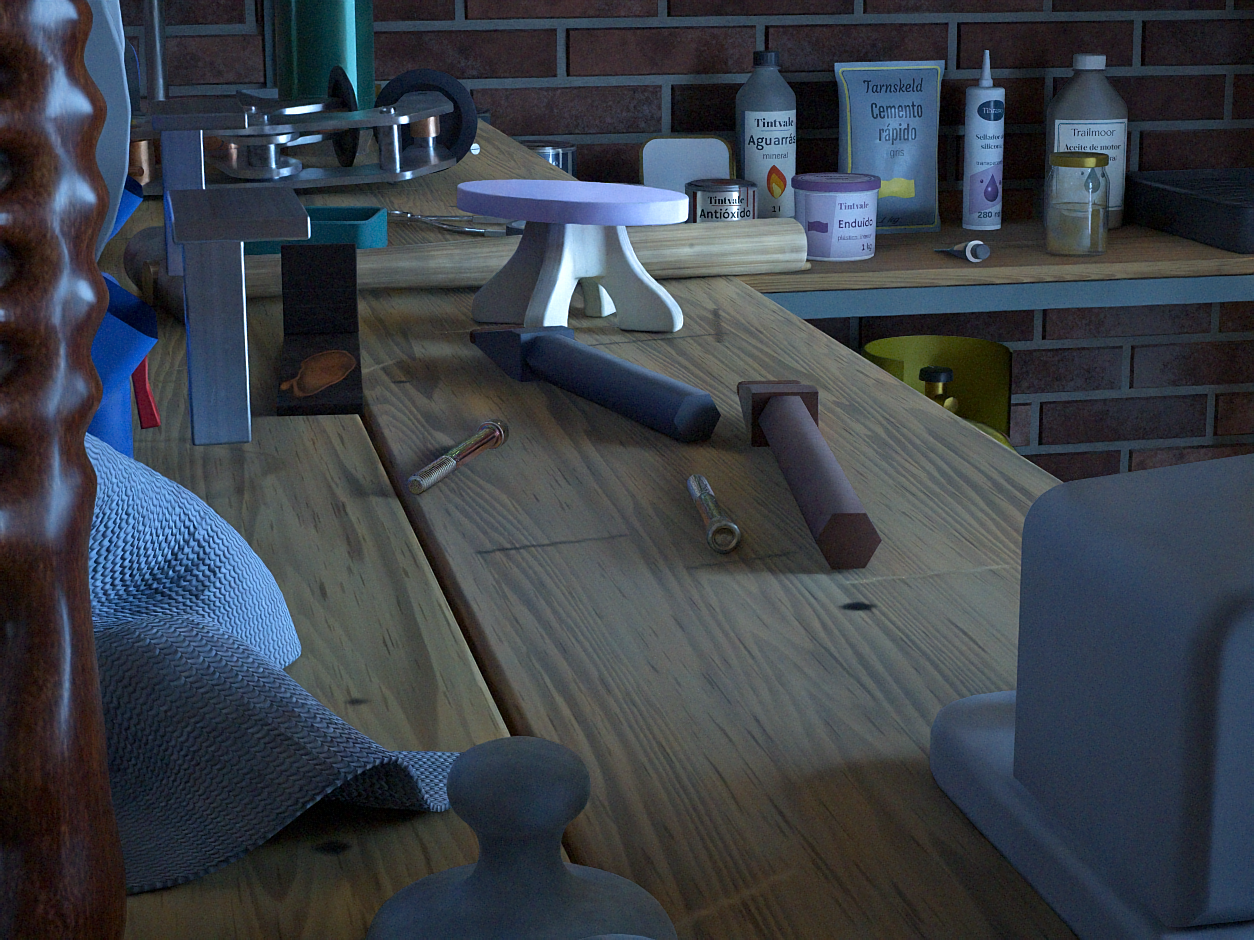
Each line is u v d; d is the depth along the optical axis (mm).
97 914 383
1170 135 3266
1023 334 3287
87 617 379
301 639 586
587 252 980
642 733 520
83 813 380
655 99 3109
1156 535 406
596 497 721
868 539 638
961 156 3213
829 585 630
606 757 506
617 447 785
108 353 579
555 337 884
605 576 639
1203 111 3268
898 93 3047
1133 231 3124
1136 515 418
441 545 670
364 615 605
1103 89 3101
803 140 3163
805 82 3149
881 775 495
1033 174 3240
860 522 637
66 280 368
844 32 3139
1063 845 423
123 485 524
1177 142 3270
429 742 515
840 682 553
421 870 448
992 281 2839
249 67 2993
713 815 474
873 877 444
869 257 2898
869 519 637
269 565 650
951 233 3110
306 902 434
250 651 473
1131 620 396
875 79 3047
